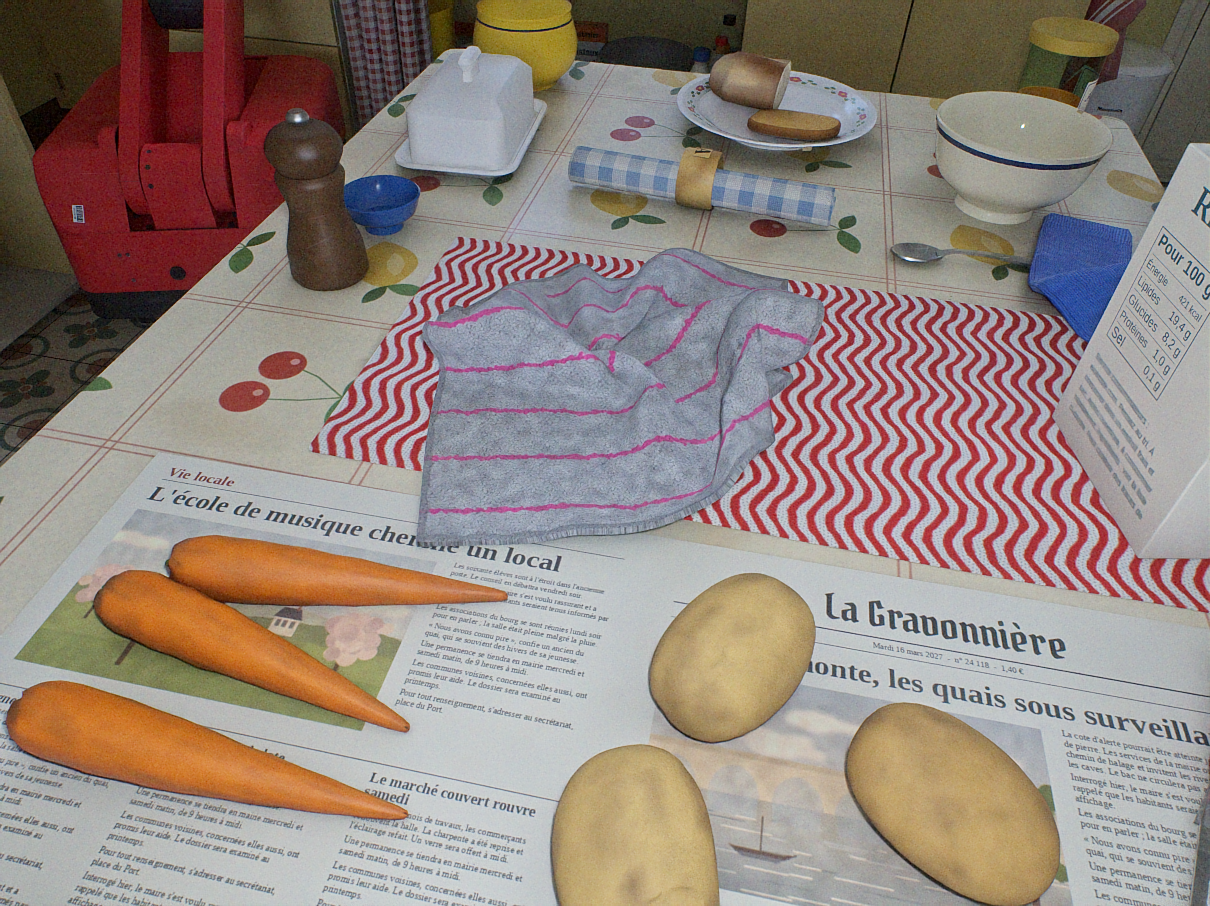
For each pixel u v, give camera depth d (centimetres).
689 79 94.4
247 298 60.9
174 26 177.0
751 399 49.1
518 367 53.2
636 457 48.6
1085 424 49.7
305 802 33.5
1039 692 39.1
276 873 32.5
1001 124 75.2
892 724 33.2
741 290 62.0
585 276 60.6
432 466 48.2
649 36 252.1
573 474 48.0
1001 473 49.6
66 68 235.2
